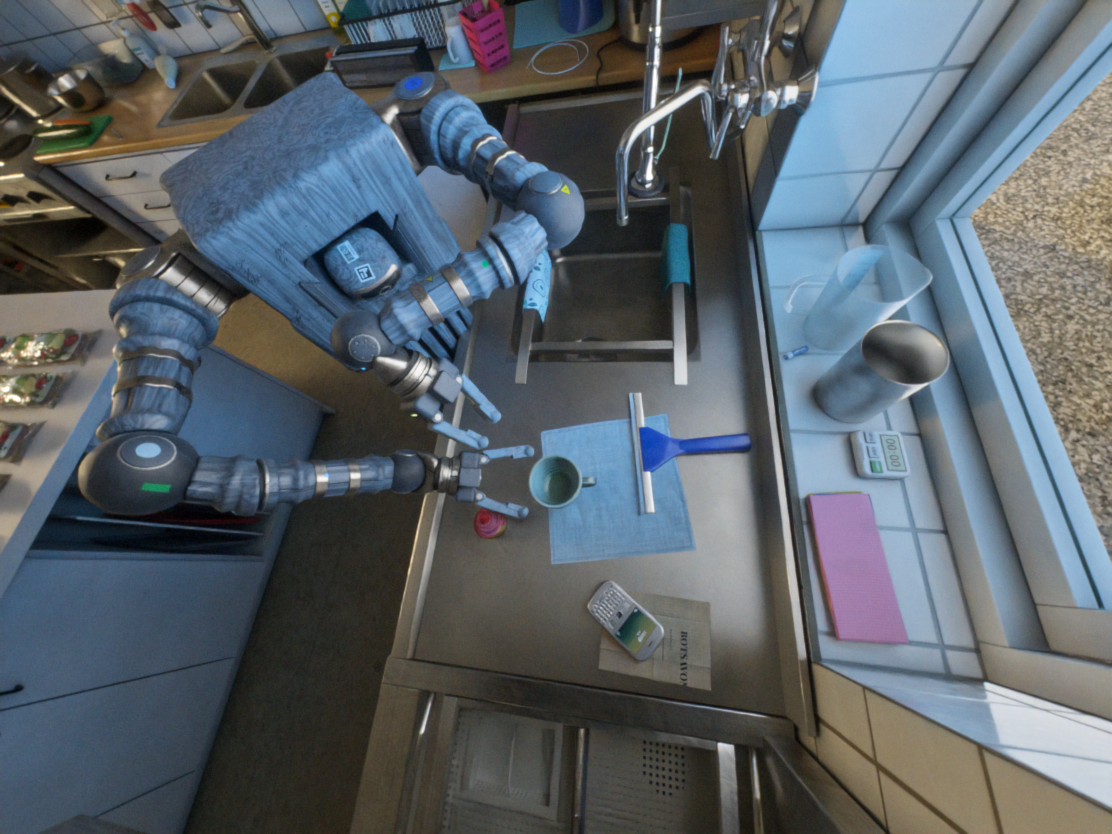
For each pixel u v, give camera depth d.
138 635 1.186
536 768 0.725
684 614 0.639
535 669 0.649
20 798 0.960
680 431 0.761
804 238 0.787
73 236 2.248
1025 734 0.307
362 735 1.398
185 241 0.536
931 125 0.602
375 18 1.293
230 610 1.460
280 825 1.337
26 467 0.927
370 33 1.377
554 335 1.178
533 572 0.708
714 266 0.894
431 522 0.761
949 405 0.579
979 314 0.571
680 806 0.644
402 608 0.708
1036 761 0.256
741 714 0.582
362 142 0.523
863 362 0.527
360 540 1.681
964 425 0.566
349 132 0.524
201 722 1.368
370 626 1.537
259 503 0.474
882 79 0.554
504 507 0.680
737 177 0.906
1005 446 0.514
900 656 0.513
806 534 0.586
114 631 1.130
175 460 0.418
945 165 0.612
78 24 1.678
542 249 0.505
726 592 0.644
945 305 0.618
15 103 1.721
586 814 0.661
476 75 1.282
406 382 0.484
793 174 0.694
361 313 0.448
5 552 0.848
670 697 0.603
